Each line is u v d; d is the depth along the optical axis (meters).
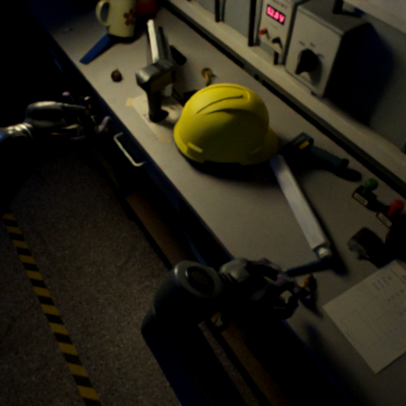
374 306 0.763
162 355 0.542
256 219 0.891
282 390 1.275
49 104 0.711
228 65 1.257
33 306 1.651
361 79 0.876
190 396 0.503
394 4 0.658
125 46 1.325
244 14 1.115
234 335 1.389
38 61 2.742
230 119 0.884
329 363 0.700
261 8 1.044
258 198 0.928
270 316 0.644
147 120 1.096
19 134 0.598
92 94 1.361
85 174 2.101
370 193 0.898
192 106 0.916
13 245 1.833
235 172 0.978
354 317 0.750
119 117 1.105
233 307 0.606
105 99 1.154
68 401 1.430
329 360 0.703
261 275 0.627
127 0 1.222
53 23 1.418
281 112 1.116
